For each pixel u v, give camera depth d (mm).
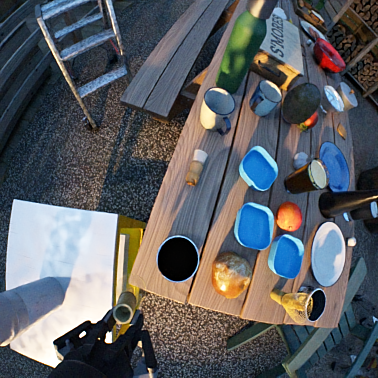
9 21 518
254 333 903
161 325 963
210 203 404
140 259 353
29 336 291
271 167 425
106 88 1250
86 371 88
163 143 1224
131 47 1392
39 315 239
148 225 371
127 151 1168
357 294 1242
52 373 77
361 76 1857
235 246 393
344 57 1796
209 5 1102
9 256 329
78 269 367
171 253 313
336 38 1631
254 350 1003
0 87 699
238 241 363
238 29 300
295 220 355
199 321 1005
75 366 88
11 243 338
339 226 461
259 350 1007
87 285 363
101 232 397
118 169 1131
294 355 524
